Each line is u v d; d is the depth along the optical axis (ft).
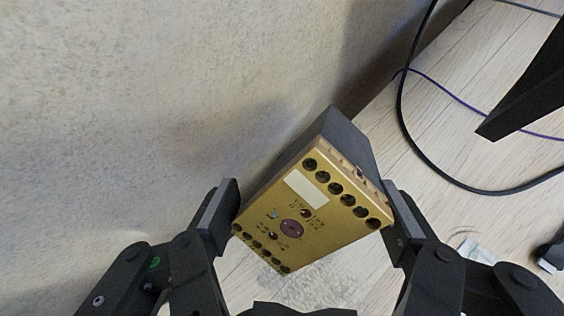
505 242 0.773
